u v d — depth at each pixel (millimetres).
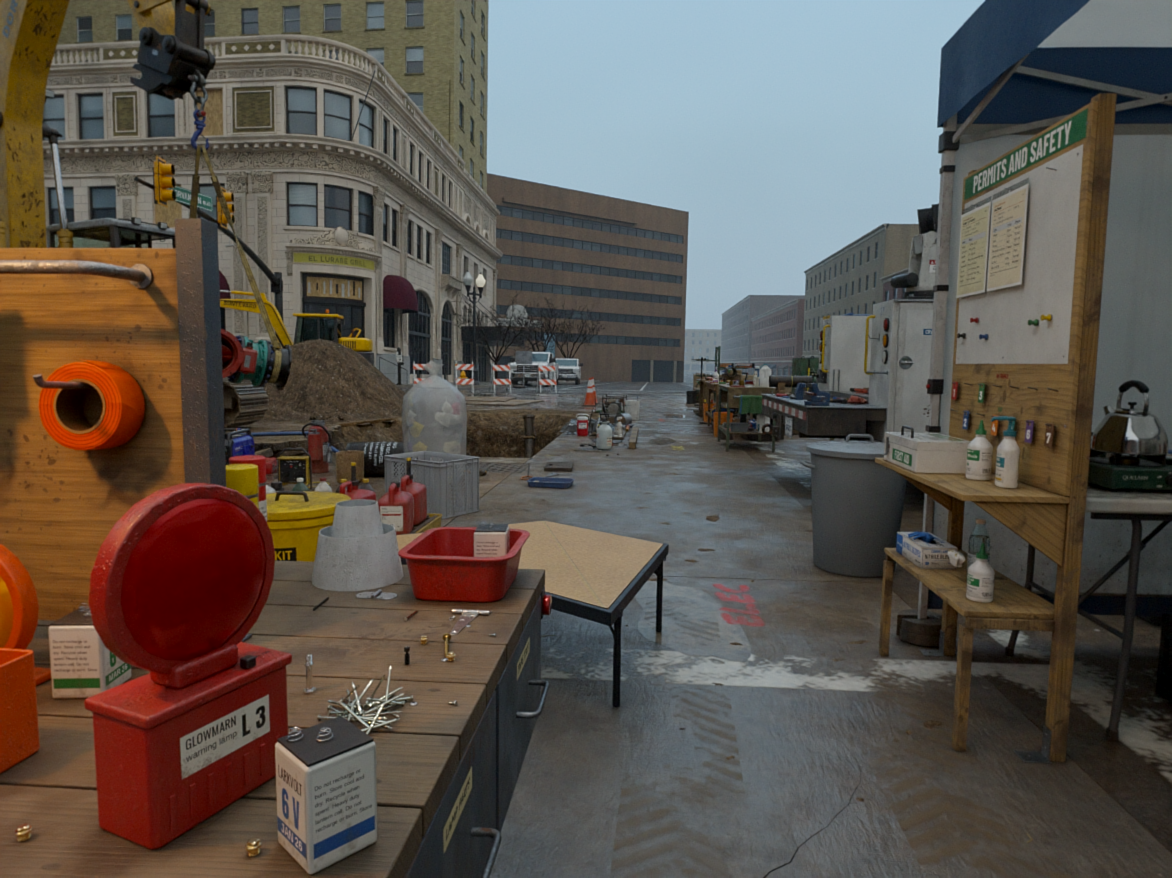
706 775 1979
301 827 633
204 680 719
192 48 8349
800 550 4403
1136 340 2856
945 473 2406
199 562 699
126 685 705
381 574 1442
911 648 2892
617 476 7174
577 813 1804
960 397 2682
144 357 1071
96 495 1096
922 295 5481
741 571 3939
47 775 776
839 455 3792
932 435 2620
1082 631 3103
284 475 6023
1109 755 2106
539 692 1530
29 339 1080
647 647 2867
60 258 1066
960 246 2670
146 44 8340
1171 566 2927
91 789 758
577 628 3061
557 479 6713
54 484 1099
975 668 2705
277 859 652
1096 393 2881
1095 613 2962
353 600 1358
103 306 1068
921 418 5438
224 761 720
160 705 665
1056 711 2054
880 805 1853
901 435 2607
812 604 3407
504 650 1141
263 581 788
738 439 10884
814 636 3007
